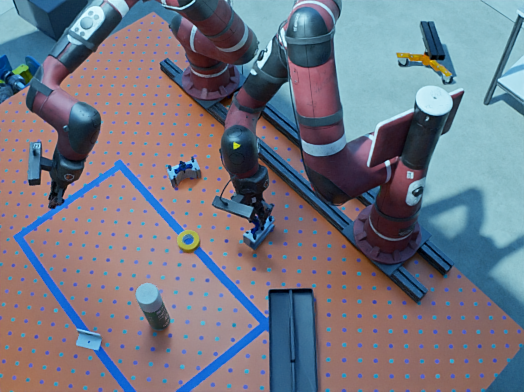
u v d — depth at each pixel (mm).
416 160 1341
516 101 3213
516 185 2895
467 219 2788
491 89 3087
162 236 1778
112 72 2157
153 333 1610
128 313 1642
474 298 1655
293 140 1952
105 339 1598
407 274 1659
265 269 1717
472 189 2883
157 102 2070
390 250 1663
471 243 2716
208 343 1595
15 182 1890
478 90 3254
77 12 3461
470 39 3494
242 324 1625
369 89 3247
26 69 3036
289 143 1965
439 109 1192
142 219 1810
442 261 1679
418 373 1538
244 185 1546
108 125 2016
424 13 3621
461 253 2688
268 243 1763
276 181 1883
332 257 1736
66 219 1811
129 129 2005
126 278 1702
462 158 2988
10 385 1515
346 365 1557
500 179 2915
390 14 3607
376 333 1605
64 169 1316
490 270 2636
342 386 1525
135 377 1540
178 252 1748
